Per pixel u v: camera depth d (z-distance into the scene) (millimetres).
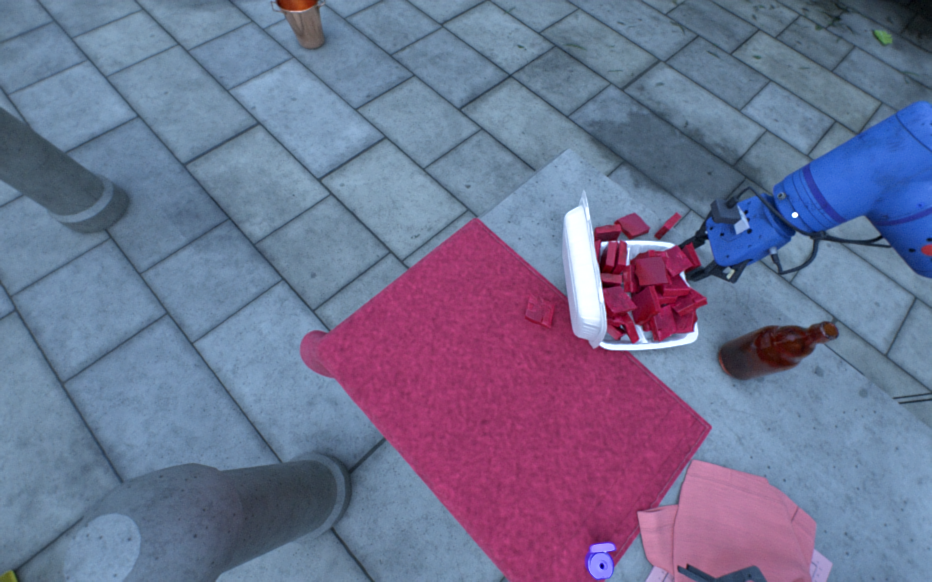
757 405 636
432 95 1973
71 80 1864
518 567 522
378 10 2214
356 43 2091
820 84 2220
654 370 648
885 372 1537
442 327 649
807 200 503
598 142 1920
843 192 473
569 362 640
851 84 2241
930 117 403
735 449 606
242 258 1551
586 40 2229
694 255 685
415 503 1252
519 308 672
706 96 2109
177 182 1672
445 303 666
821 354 679
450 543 1215
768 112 2093
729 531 542
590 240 459
